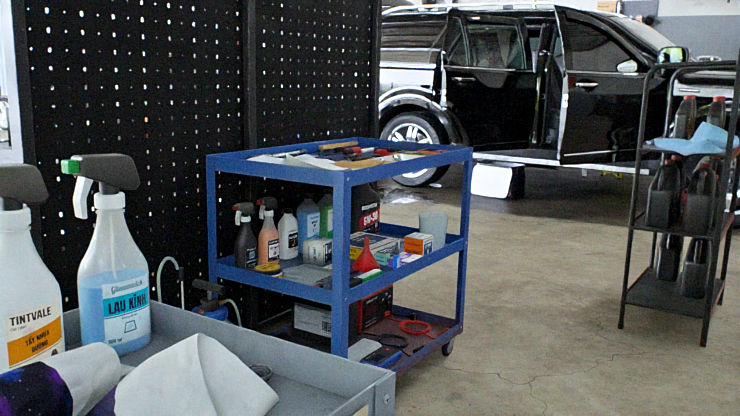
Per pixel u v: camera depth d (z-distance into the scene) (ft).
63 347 2.493
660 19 30.614
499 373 8.739
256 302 8.537
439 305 11.234
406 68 22.023
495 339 9.856
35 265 2.360
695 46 30.017
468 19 18.553
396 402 7.901
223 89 7.697
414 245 8.316
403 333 9.118
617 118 17.077
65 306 6.344
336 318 6.639
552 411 7.787
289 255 8.210
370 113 10.374
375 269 7.592
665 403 8.050
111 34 6.378
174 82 7.088
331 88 9.445
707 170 9.843
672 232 9.751
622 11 31.390
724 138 10.149
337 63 9.487
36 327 2.358
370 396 2.183
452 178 24.809
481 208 19.421
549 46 19.809
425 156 7.673
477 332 10.105
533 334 10.084
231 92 7.811
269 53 8.271
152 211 7.066
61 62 5.990
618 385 8.488
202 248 7.746
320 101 9.269
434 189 22.373
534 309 11.162
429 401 7.946
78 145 6.238
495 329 10.242
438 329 9.293
